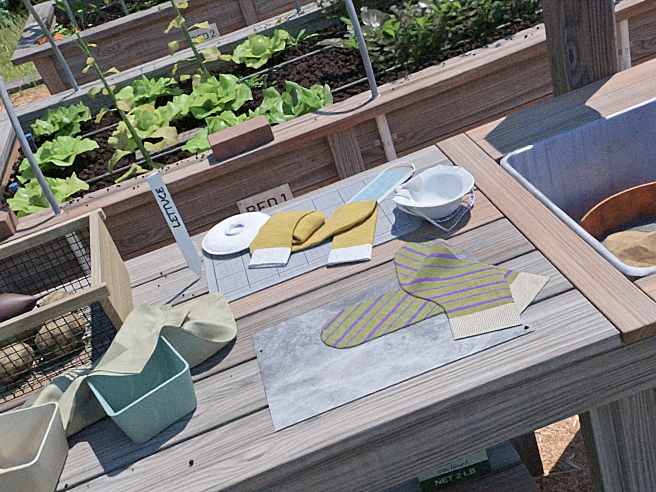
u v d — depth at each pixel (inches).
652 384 39.37
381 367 39.47
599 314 38.36
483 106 103.38
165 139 102.38
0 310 51.78
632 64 105.37
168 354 42.64
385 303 43.64
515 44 98.67
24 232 94.47
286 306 46.54
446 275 43.90
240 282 50.04
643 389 39.40
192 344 43.29
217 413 40.40
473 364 37.91
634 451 42.44
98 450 40.84
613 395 39.18
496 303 40.75
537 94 104.32
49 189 94.85
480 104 103.16
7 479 37.36
